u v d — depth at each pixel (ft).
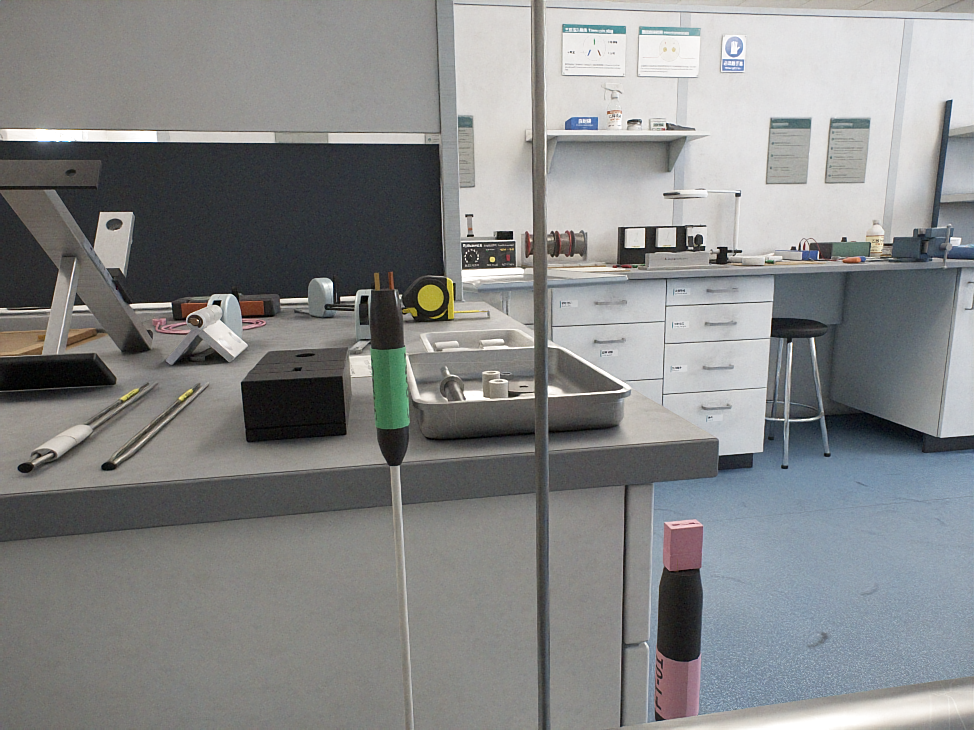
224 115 3.669
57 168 1.743
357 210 3.969
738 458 9.217
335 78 3.730
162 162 3.735
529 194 10.092
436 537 1.262
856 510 7.826
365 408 1.566
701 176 10.513
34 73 3.477
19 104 3.492
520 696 1.364
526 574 1.311
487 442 1.292
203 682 1.237
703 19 10.032
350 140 9.492
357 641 1.275
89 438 1.375
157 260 3.831
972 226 11.543
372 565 1.250
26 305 3.759
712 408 8.600
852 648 5.283
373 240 4.019
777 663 5.114
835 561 6.647
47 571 1.147
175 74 3.589
